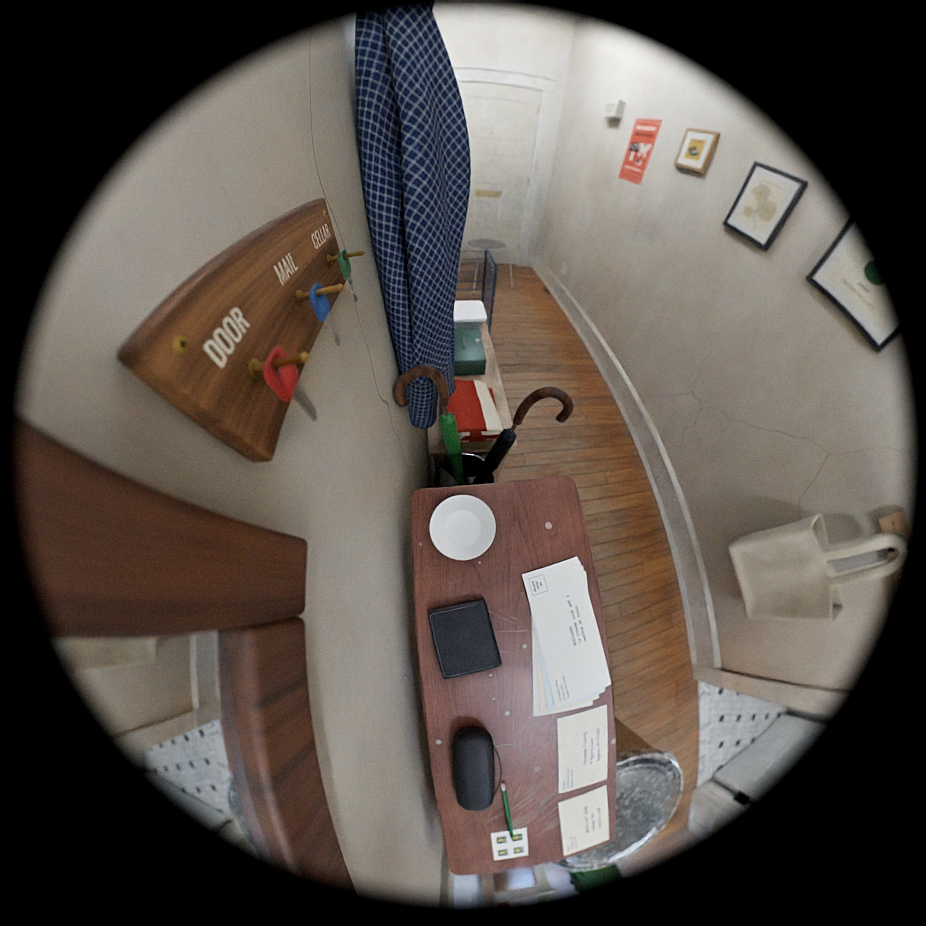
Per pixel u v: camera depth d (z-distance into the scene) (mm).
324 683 122
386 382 428
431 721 251
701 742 513
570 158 1240
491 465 708
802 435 422
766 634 452
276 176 82
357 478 264
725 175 352
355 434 268
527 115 1074
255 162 62
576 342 1872
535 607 335
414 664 381
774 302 426
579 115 866
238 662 56
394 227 281
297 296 120
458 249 379
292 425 147
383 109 138
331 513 194
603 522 1180
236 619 59
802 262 261
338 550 196
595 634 310
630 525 1167
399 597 372
